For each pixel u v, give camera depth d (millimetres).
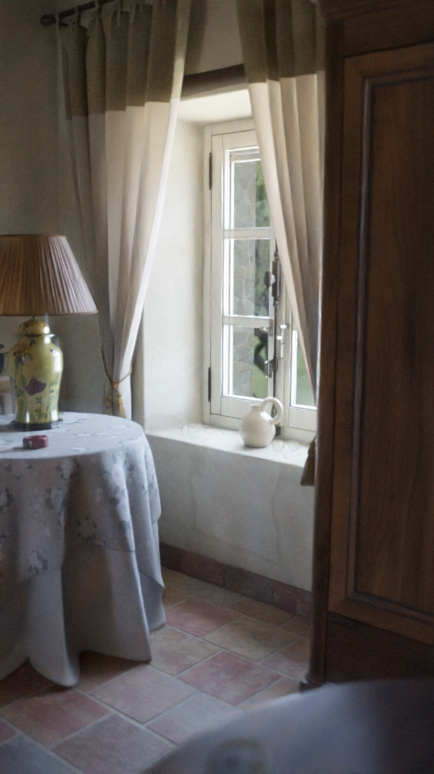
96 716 2268
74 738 2158
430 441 1897
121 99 3148
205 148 3414
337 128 1952
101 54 3184
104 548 2596
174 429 3495
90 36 3194
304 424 3232
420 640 1963
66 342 3715
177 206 3380
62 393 3761
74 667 2494
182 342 3491
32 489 2456
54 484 2449
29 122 3447
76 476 2524
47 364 2813
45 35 3456
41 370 2804
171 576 3316
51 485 2445
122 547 2565
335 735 1001
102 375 3565
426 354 1878
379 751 965
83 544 2584
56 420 2903
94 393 3619
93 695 2381
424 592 1955
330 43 1937
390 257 1911
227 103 3039
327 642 2162
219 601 3068
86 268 3554
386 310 1936
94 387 3614
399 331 1919
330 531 2117
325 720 1035
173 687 2433
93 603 2648
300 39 2499
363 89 1894
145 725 2227
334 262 2005
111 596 2619
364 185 1926
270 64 2603
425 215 1837
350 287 1983
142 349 3369
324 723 1028
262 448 3142
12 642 2575
